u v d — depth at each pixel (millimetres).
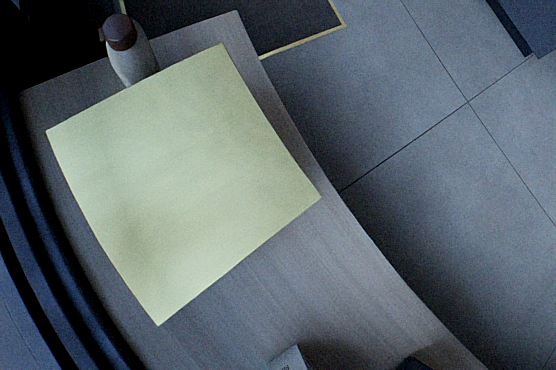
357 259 381
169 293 150
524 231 1101
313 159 407
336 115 890
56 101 211
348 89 948
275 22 877
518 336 887
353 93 953
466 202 1022
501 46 1463
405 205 897
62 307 134
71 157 138
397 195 897
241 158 231
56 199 181
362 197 832
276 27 873
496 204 1086
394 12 1182
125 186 160
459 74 1246
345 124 896
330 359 294
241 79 257
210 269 178
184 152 202
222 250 190
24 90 187
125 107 180
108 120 167
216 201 204
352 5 1081
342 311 335
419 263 837
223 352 229
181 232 176
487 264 958
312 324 306
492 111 1265
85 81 242
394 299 381
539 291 1016
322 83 903
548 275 1070
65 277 152
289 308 300
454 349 388
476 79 1287
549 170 1309
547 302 1011
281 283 309
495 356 811
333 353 300
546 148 1355
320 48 944
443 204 971
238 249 198
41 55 279
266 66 814
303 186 255
